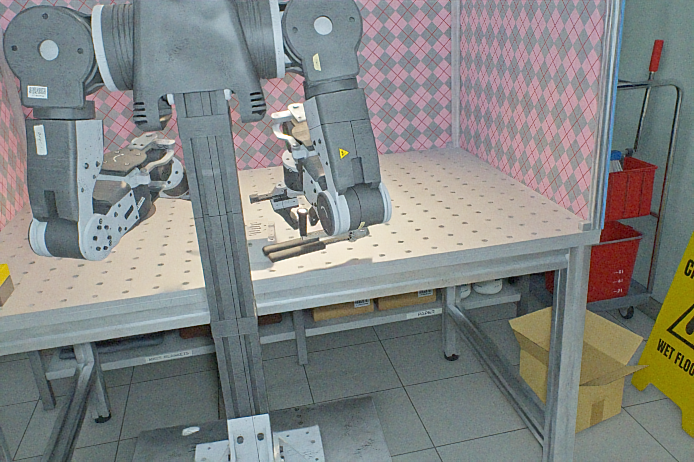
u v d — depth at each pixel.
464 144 1.848
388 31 1.743
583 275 1.241
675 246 2.129
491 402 1.893
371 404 1.171
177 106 0.723
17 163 1.580
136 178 0.851
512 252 1.175
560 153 1.310
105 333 1.069
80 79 0.678
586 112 1.195
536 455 1.669
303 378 2.075
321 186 0.781
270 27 0.693
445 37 1.783
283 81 1.730
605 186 1.167
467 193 1.461
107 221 0.759
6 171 1.497
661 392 1.887
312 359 2.181
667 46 2.036
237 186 0.769
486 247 1.158
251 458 0.910
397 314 2.168
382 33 1.741
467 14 1.698
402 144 1.869
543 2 1.297
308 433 1.096
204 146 0.745
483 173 1.609
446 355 2.112
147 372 2.168
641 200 2.099
